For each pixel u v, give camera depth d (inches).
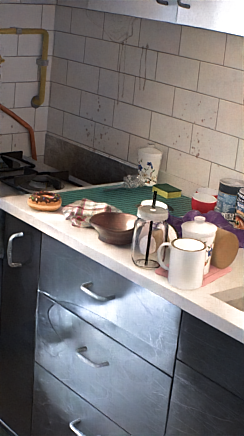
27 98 117.35
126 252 77.95
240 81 88.93
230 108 91.00
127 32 102.70
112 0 85.00
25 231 89.22
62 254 84.11
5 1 108.66
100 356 81.92
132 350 77.42
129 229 78.17
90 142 113.45
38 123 120.32
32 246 88.60
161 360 74.15
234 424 67.75
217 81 91.77
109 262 76.53
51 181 100.18
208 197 92.07
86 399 85.47
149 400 76.69
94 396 84.13
